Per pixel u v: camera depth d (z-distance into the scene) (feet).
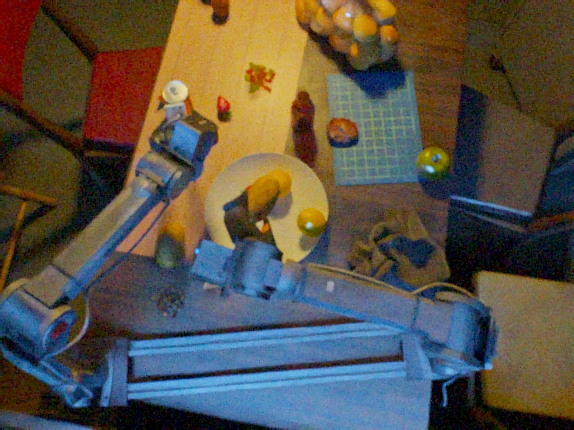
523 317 4.377
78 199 6.269
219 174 3.588
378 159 3.771
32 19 4.310
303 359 3.375
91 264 2.188
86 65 6.805
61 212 6.222
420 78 3.972
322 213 3.536
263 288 2.001
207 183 3.724
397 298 2.000
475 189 4.709
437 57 4.025
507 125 4.893
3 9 3.984
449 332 1.973
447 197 3.694
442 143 3.815
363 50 3.672
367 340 3.408
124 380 3.226
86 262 2.171
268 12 4.143
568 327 4.352
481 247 6.084
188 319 3.451
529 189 4.708
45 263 6.042
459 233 6.134
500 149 4.822
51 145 6.476
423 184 3.723
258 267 2.007
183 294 3.499
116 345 3.288
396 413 3.278
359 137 3.822
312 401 3.300
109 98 4.987
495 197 4.686
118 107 4.959
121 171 6.372
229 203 2.596
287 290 2.005
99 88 5.019
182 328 3.434
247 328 3.433
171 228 3.453
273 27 4.103
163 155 2.518
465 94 4.989
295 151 3.800
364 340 3.408
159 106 3.903
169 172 2.439
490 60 6.629
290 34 4.083
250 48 4.048
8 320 2.048
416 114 3.876
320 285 2.019
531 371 4.250
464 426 5.520
